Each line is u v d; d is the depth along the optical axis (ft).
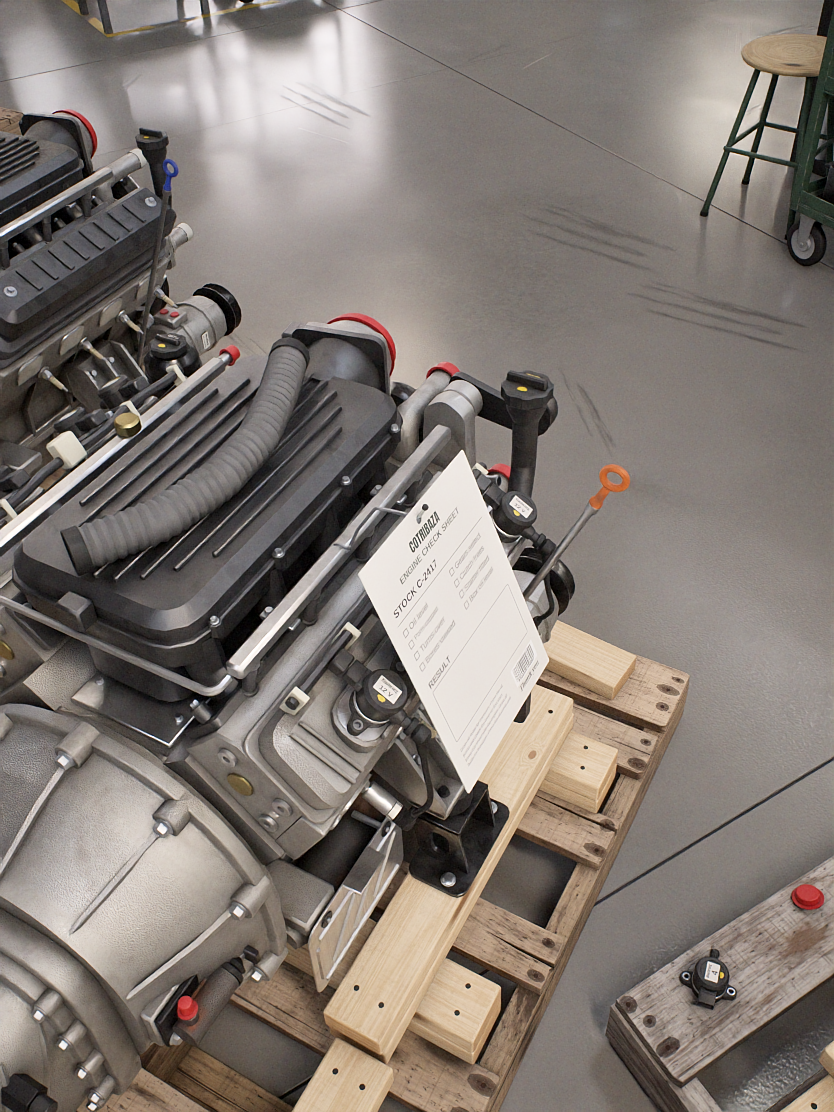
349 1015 4.410
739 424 8.844
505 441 8.791
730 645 7.066
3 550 3.867
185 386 4.545
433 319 10.251
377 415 4.171
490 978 5.468
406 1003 4.495
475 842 4.958
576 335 9.947
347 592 3.952
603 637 7.158
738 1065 5.118
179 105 14.589
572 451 8.660
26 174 6.566
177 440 4.045
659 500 8.172
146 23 17.263
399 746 4.370
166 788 3.653
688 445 8.662
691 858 5.927
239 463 3.711
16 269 5.993
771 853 5.934
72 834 3.607
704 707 6.695
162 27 17.088
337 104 14.420
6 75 15.678
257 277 10.983
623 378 9.400
